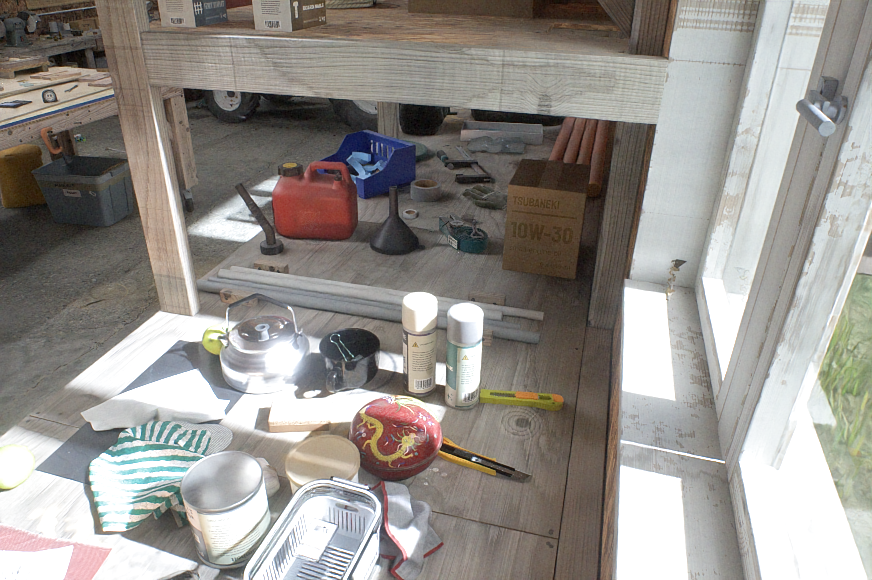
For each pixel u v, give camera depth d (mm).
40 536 925
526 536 949
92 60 7526
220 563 881
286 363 1229
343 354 1308
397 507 944
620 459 752
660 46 1161
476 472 1063
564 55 996
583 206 1572
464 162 2458
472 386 1181
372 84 1101
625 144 1262
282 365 1223
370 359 1213
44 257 3968
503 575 889
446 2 1474
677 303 1079
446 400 1216
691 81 973
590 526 967
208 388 1241
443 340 1411
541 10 1594
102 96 3707
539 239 1645
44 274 3768
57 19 7599
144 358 1332
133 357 1335
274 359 1220
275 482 984
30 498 991
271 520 967
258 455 1089
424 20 1370
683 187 1053
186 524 956
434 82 1071
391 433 994
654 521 670
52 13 7485
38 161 4678
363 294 1540
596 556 919
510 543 937
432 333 1176
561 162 1757
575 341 1414
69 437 1117
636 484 716
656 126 1019
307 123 6893
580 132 2783
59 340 3154
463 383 1171
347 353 1311
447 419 1179
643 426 803
